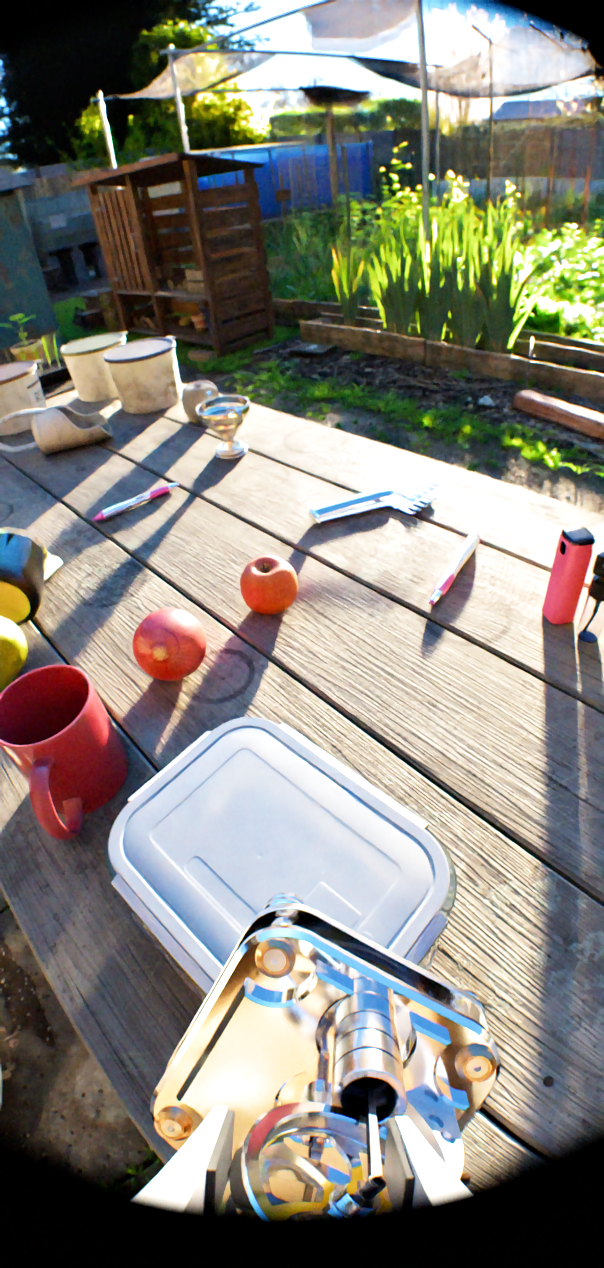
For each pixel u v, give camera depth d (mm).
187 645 498
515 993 304
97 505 845
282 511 768
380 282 3639
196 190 3441
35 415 985
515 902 346
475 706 475
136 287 4542
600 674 485
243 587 577
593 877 351
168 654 485
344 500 726
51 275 8494
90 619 628
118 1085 285
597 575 471
